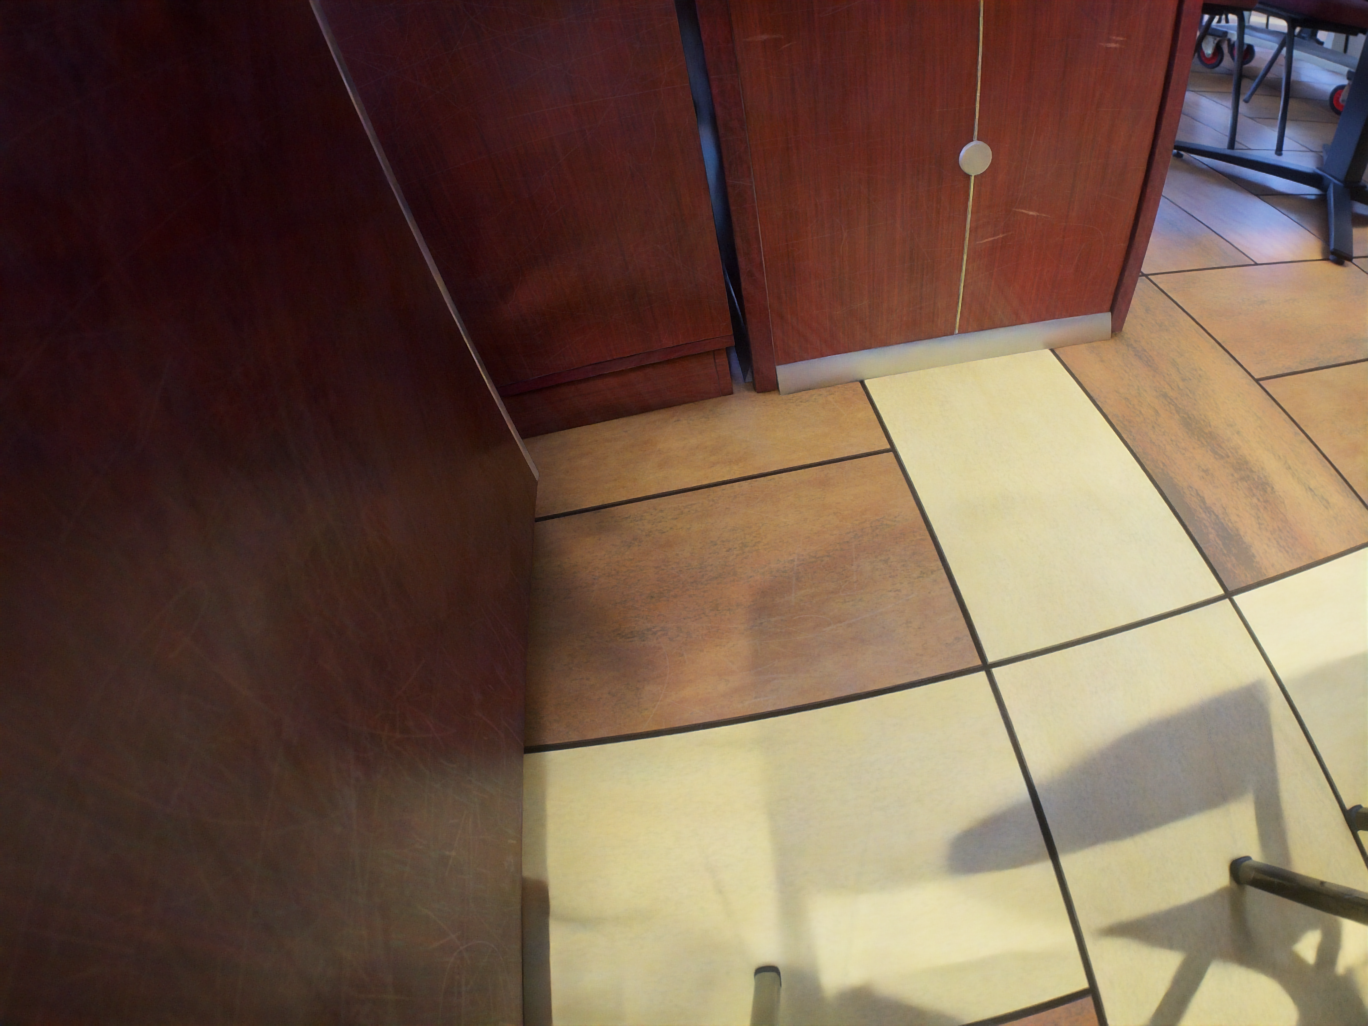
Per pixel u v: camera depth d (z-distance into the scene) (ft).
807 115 1.903
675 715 1.908
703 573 2.243
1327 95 5.343
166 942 0.476
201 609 0.687
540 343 2.486
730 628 2.078
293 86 1.006
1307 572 1.705
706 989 1.366
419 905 0.983
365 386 1.225
